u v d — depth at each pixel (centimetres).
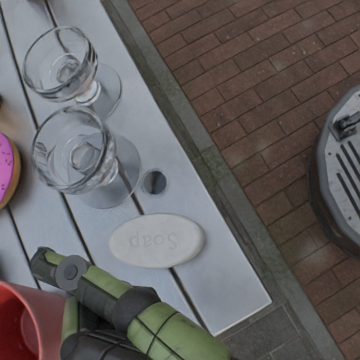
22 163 39.0
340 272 101.0
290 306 100.2
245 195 109.4
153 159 37.6
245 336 99.0
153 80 121.5
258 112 115.1
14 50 43.5
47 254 15.1
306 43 120.1
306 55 118.9
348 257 101.9
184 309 33.6
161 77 121.5
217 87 118.6
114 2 132.5
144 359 11.1
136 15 129.9
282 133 112.8
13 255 36.4
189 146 114.4
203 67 121.3
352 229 79.7
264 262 104.1
